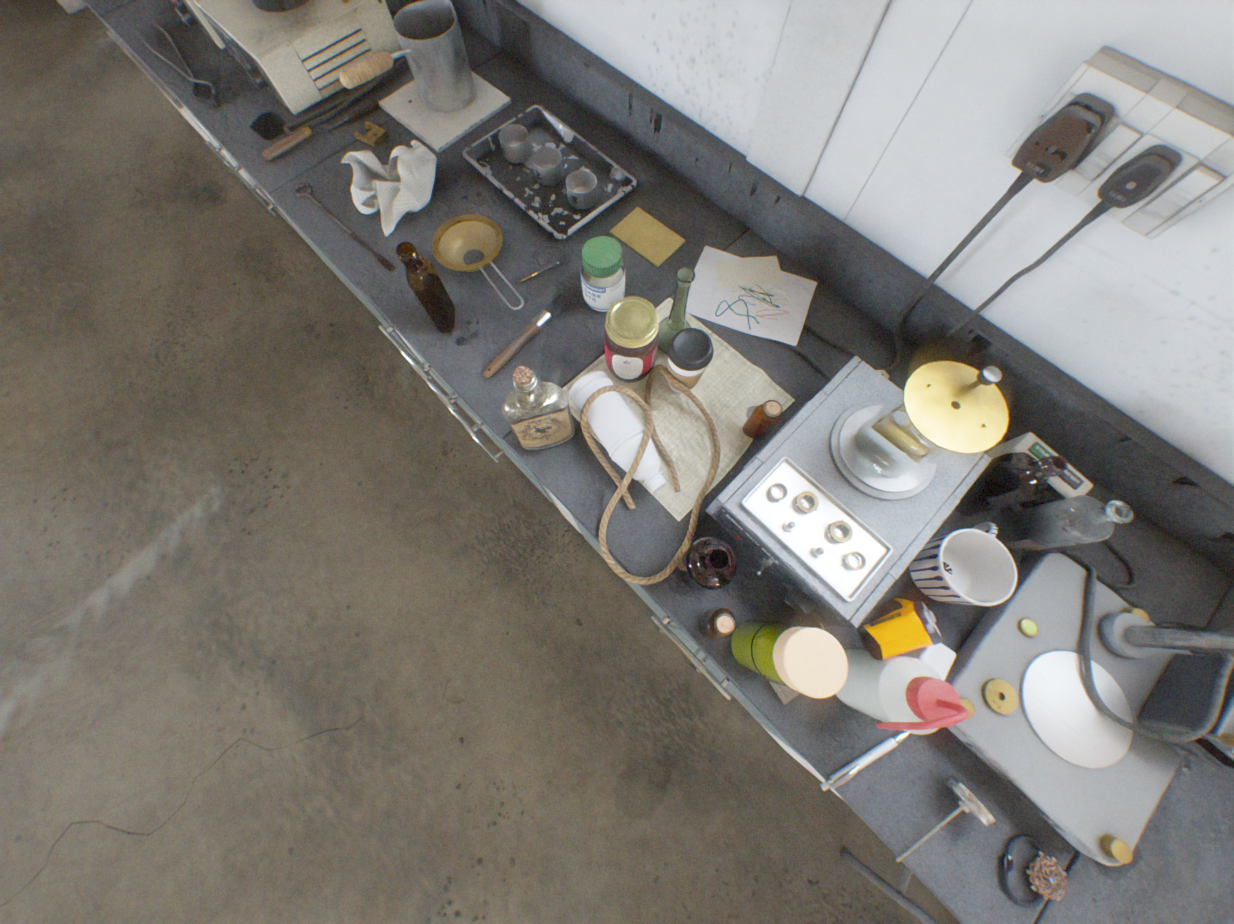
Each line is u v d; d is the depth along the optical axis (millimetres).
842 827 1242
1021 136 465
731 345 748
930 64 511
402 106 930
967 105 512
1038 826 533
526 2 892
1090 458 650
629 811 1259
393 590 1458
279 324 1790
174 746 1323
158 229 1954
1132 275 507
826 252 740
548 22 885
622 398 664
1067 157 428
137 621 1436
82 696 1368
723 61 683
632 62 804
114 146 2120
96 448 1628
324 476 1585
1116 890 513
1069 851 525
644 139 866
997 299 627
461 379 733
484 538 1508
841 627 606
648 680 1365
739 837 1237
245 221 1963
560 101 941
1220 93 386
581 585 1456
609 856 1227
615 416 635
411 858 1230
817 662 413
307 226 840
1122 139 413
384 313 776
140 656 1402
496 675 1374
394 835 1247
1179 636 488
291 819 1262
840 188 683
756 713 1069
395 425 1644
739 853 1226
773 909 1186
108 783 1295
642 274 796
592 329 761
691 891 1200
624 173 844
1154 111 392
